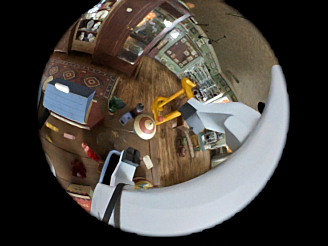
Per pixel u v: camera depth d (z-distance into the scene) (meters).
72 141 0.148
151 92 1.960
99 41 0.537
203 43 2.395
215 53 2.717
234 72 2.081
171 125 1.994
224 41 1.132
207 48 2.654
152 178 0.378
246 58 0.726
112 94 1.142
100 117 0.296
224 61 2.397
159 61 3.513
